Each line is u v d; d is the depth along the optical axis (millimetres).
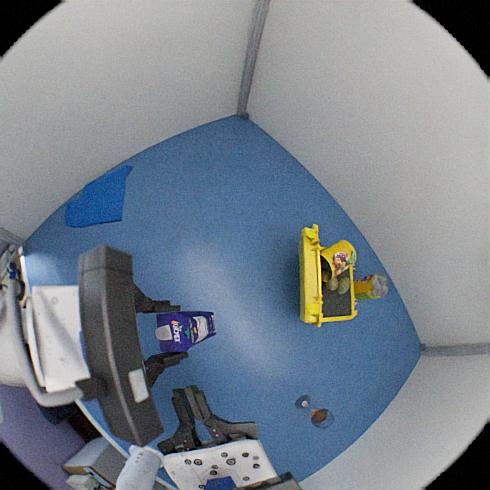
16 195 301
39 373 55
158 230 533
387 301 553
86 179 529
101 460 394
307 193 640
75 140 374
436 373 328
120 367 74
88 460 331
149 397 82
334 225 614
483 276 192
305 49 312
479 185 147
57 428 473
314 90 416
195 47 339
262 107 635
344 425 391
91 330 78
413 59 109
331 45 247
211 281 508
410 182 352
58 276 441
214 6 197
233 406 405
